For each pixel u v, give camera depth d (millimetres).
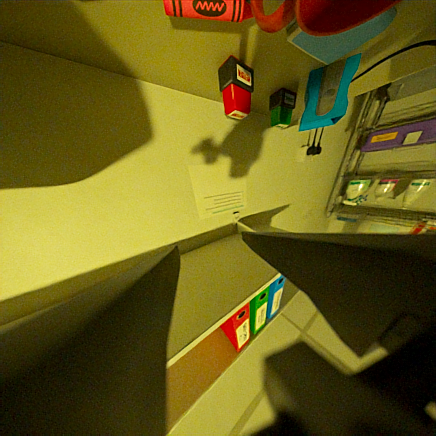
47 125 181
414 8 149
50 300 255
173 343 174
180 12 125
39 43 150
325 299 51
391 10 140
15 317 235
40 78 166
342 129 728
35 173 190
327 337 837
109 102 206
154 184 286
